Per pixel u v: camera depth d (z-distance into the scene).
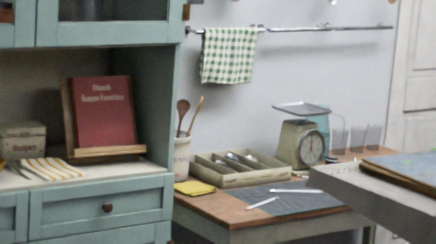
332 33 3.970
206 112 3.694
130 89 3.236
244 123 3.809
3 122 3.145
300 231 3.326
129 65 3.281
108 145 3.139
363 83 4.129
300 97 3.945
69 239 2.965
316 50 3.940
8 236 2.846
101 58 3.362
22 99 3.226
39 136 3.128
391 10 4.131
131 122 3.190
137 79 3.247
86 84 3.131
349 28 3.920
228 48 3.598
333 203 3.361
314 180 1.667
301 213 3.255
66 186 2.926
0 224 2.832
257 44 3.763
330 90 4.030
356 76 4.097
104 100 3.154
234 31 3.594
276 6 3.776
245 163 3.678
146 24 2.959
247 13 3.704
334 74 4.024
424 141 4.557
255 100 3.816
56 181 2.927
